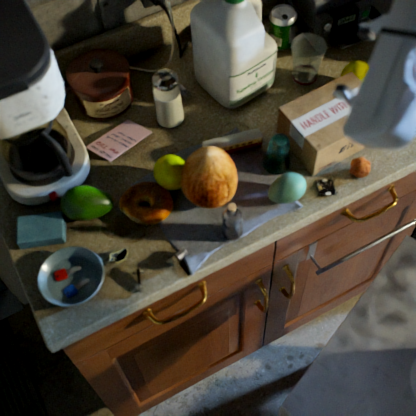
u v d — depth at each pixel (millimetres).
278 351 1964
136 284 1118
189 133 1301
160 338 1383
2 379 1931
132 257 1148
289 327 1843
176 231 1173
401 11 705
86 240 1169
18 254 1157
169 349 1462
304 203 1202
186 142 1289
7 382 1927
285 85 1367
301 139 1198
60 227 1154
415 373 1121
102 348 1250
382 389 1126
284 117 1220
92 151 1245
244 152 1270
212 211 1196
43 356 1974
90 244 1164
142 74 1396
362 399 1117
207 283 1259
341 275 1695
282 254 1343
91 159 1271
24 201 1194
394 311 1206
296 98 1346
